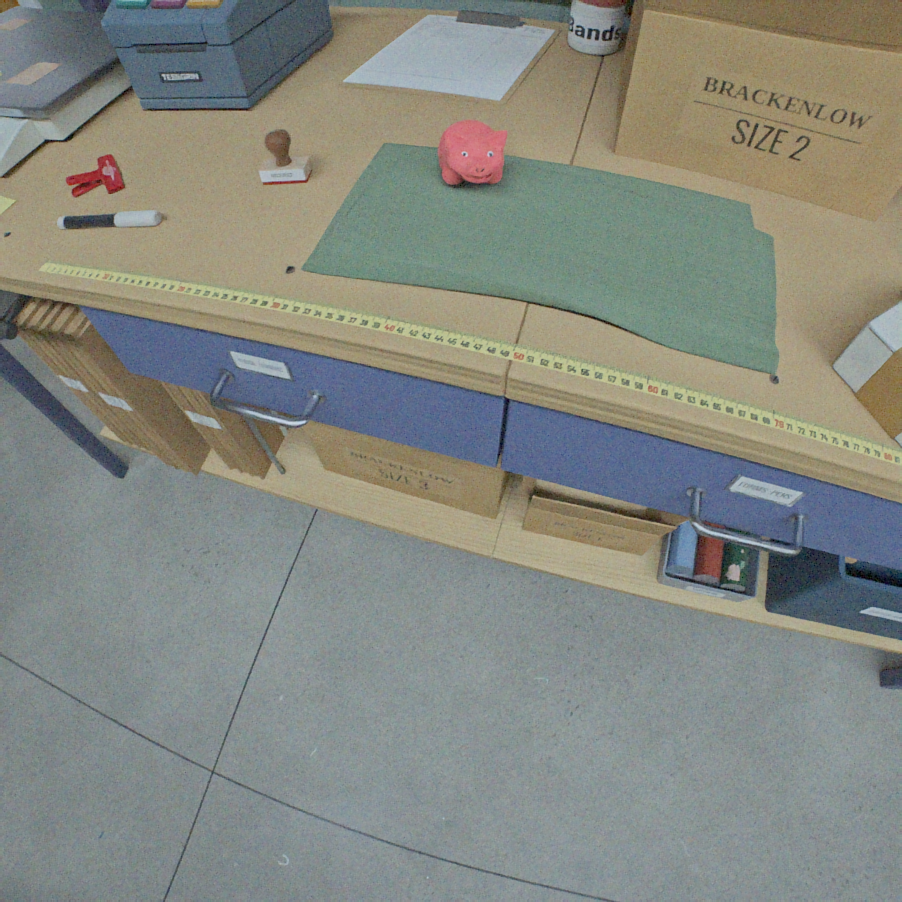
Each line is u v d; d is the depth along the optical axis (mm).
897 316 341
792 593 888
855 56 370
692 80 431
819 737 1008
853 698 1043
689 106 455
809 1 341
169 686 1091
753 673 1091
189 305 429
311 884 897
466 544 1082
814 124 427
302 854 927
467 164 438
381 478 1101
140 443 1157
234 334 445
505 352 397
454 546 1083
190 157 550
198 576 1221
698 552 1027
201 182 521
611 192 489
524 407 453
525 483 934
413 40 685
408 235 458
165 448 1062
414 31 705
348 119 571
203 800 972
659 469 474
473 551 1076
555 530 1051
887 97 388
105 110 640
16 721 1029
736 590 1000
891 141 416
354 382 499
